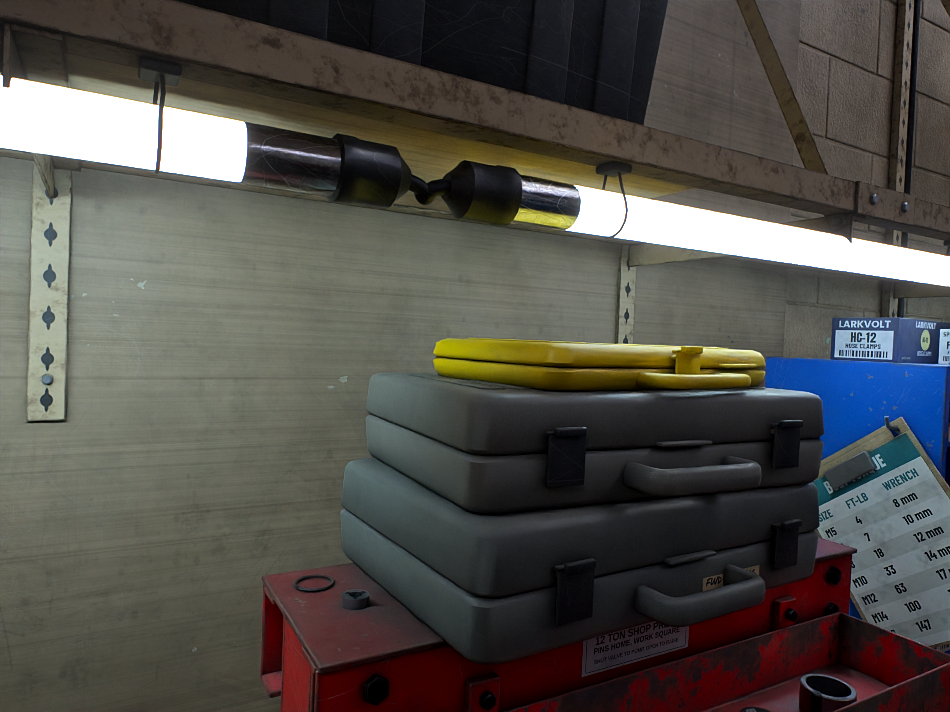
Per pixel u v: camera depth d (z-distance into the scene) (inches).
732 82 55.13
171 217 34.23
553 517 20.18
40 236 31.19
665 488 20.75
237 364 36.16
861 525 40.61
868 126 66.26
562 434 20.11
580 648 23.74
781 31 58.02
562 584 19.48
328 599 23.40
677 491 20.86
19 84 16.83
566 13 25.95
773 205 58.42
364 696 19.38
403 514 22.74
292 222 37.35
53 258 31.49
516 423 20.06
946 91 73.53
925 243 72.79
